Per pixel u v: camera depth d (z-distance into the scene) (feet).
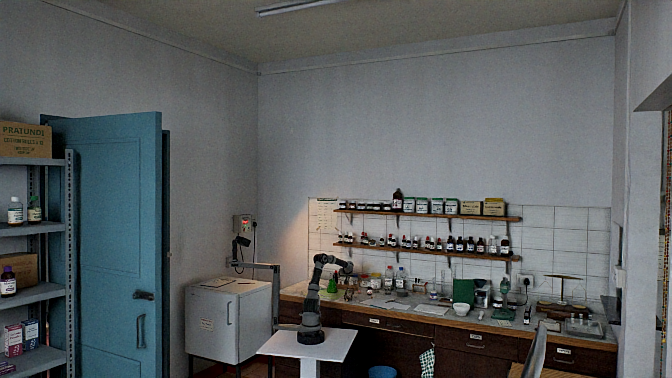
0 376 6.427
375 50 11.657
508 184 10.227
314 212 12.580
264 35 10.751
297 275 12.874
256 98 13.340
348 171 12.074
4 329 7.360
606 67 9.301
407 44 11.260
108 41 8.951
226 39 11.092
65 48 8.175
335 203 12.269
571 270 9.668
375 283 11.334
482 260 10.520
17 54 7.448
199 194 11.323
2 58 7.247
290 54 12.389
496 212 9.940
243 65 12.763
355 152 11.970
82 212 7.470
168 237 10.453
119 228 7.049
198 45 11.172
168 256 10.450
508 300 9.664
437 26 9.973
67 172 7.142
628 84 7.053
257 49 11.936
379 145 11.653
